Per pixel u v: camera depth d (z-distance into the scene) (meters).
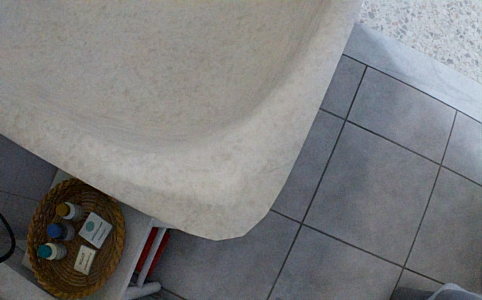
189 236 1.155
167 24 0.528
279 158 0.361
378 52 1.274
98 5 0.528
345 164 1.200
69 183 0.705
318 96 0.373
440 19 1.308
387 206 1.174
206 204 0.352
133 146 0.377
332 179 1.190
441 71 1.263
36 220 0.698
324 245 1.150
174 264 1.138
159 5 0.538
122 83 0.487
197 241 1.152
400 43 1.282
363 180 1.190
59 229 0.669
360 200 1.178
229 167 0.359
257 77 0.467
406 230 1.159
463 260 1.137
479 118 1.230
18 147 0.847
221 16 0.526
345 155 1.205
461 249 1.144
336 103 1.239
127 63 0.502
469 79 1.259
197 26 0.525
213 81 0.488
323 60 0.381
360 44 1.279
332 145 1.211
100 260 0.726
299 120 0.368
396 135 1.219
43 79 0.457
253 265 1.139
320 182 1.189
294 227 1.161
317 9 0.445
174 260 1.140
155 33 0.522
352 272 1.134
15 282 0.675
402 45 1.280
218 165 0.359
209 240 1.153
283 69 0.433
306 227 1.161
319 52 0.382
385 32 1.292
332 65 0.380
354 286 1.125
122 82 0.488
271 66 0.460
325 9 0.406
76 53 0.500
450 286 1.122
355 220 1.166
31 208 1.003
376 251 1.146
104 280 0.671
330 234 1.157
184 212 0.351
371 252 1.146
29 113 0.370
